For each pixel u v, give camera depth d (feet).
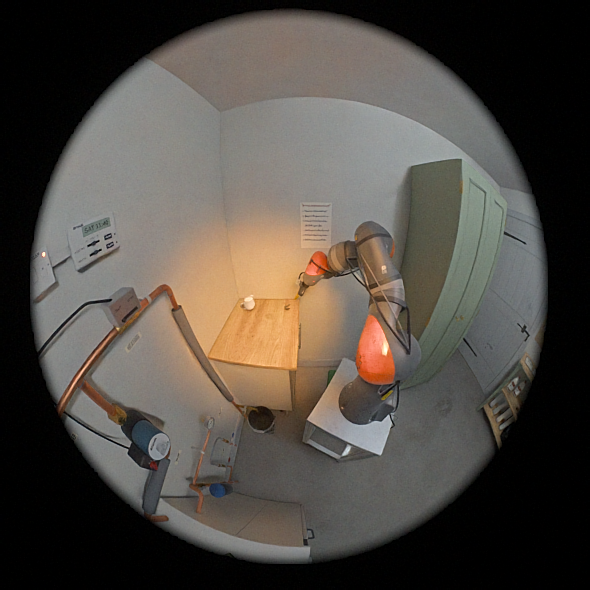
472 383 2.461
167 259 1.614
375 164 2.347
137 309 0.857
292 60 0.735
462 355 3.821
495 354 1.767
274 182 2.792
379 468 1.850
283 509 1.060
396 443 2.317
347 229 3.126
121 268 0.904
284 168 2.636
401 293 1.319
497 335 1.876
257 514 0.753
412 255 2.779
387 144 2.045
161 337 1.458
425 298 2.353
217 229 2.911
